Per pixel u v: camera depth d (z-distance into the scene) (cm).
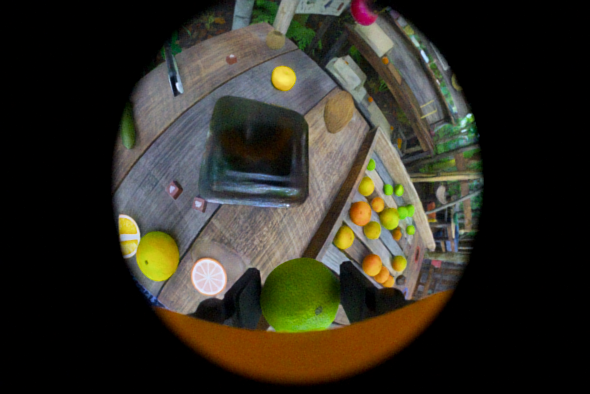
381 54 92.7
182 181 23.5
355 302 5.5
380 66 97.1
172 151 23.1
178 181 23.1
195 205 22.7
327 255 38.0
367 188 42.0
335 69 139.2
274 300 6.2
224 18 83.9
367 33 82.9
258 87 34.1
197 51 27.2
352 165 44.6
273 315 5.9
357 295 5.3
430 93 110.2
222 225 26.0
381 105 224.0
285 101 37.0
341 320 36.4
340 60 126.6
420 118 108.1
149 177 20.1
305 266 7.6
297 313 5.6
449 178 115.5
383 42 82.2
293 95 41.6
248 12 61.0
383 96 223.8
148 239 14.3
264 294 7.0
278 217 31.3
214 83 28.8
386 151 52.0
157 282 17.2
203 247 23.4
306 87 41.5
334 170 40.4
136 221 17.5
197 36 74.0
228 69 30.9
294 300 6.0
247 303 5.8
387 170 58.2
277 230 30.7
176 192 21.4
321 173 38.2
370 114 155.2
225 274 23.6
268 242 29.4
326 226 33.7
